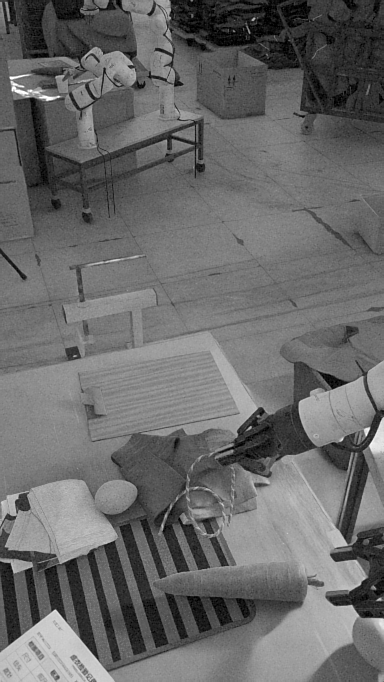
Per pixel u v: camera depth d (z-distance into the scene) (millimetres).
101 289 3141
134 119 4086
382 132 5031
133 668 912
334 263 3340
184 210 3877
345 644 939
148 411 1344
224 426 1311
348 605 897
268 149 4731
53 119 3881
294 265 3325
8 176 3360
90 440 1280
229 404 1361
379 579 876
